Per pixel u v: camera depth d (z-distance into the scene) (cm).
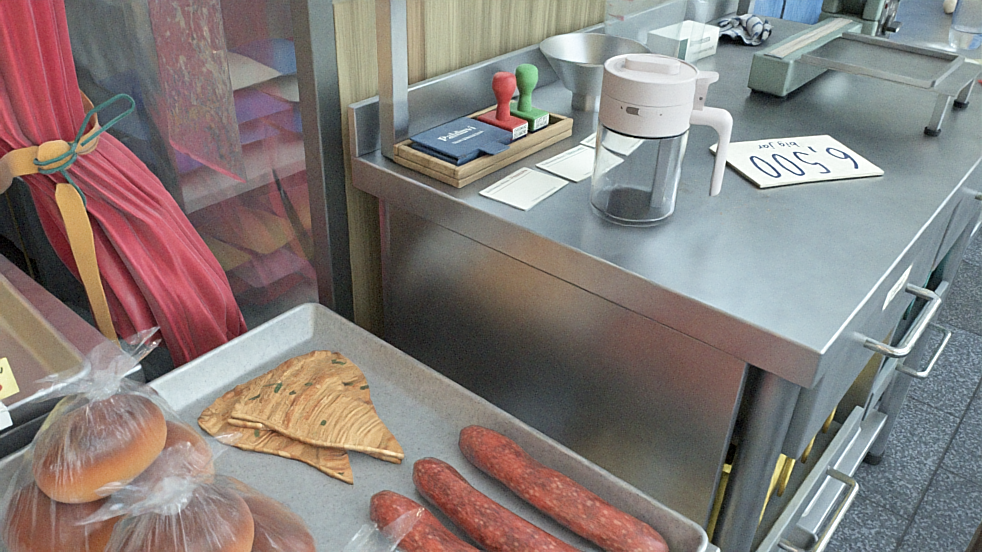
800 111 108.7
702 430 74.1
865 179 90.4
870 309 72.6
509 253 80.9
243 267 197.1
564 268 76.8
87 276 109.8
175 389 83.0
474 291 87.5
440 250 88.5
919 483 167.0
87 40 175.0
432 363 98.1
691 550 67.5
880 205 84.9
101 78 180.5
